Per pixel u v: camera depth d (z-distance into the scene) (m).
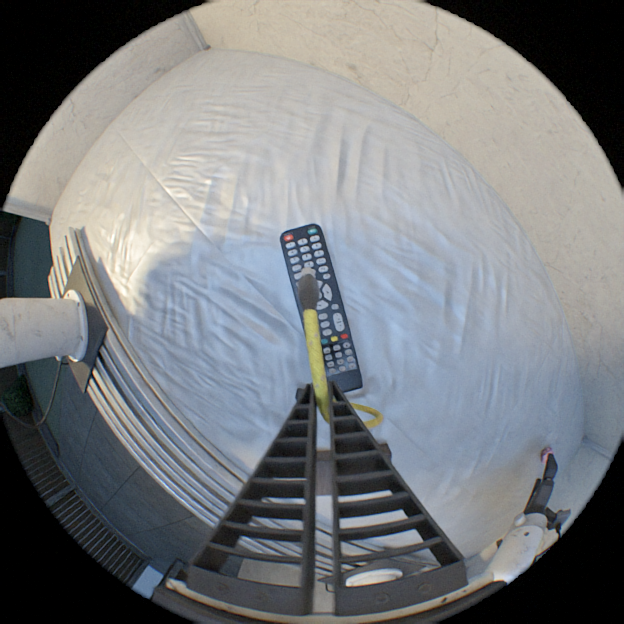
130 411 0.241
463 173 0.251
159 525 1.198
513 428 0.257
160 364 0.277
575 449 0.244
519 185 0.196
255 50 0.249
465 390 0.260
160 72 0.245
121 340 0.264
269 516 0.065
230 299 0.270
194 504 0.242
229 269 0.269
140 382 0.247
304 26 0.142
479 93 0.123
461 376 0.260
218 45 0.241
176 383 0.277
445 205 0.255
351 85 0.252
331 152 0.259
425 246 0.258
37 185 0.160
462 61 0.091
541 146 0.110
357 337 0.265
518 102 0.086
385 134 0.254
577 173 0.082
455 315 0.259
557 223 0.170
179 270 0.272
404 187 0.257
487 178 0.244
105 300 0.276
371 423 0.169
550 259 0.226
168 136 0.268
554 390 0.251
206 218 0.268
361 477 0.068
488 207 0.251
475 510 0.264
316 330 0.122
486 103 0.129
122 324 0.279
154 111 0.268
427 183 0.255
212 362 0.273
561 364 0.249
